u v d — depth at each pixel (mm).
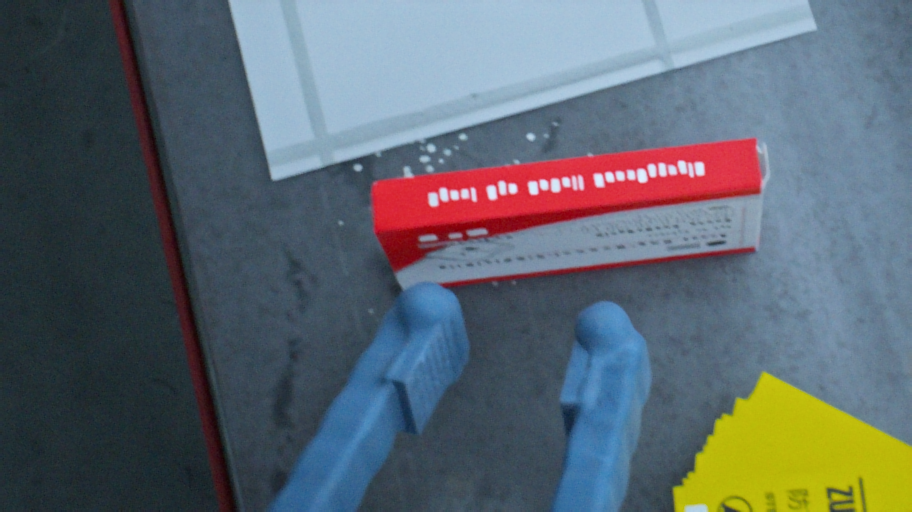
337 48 895
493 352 859
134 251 1645
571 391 749
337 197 878
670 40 893
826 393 852
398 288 867
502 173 788
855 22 896
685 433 848
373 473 760
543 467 846
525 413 852
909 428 848
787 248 869
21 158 1668
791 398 850
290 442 850
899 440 846
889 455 835
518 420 851
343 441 748
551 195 785
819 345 857
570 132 884
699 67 891
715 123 884
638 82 890
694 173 787
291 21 898
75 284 1639
